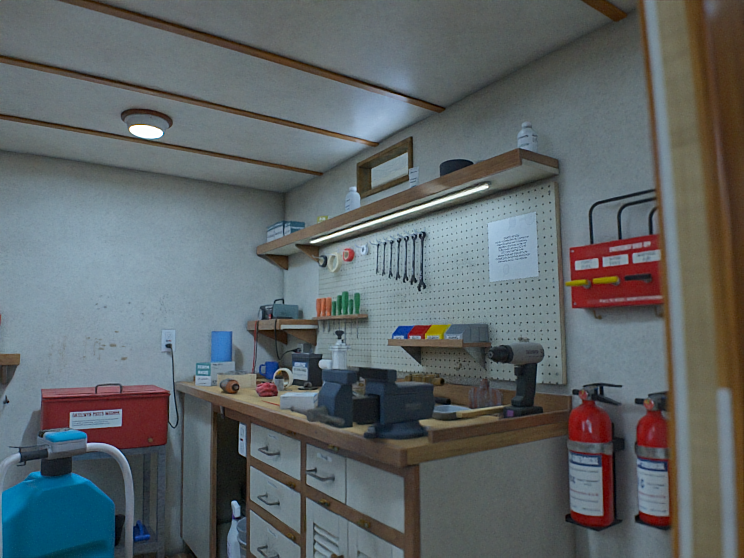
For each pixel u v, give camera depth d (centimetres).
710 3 60.6
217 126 216.8
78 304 251.2
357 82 177.9
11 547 149.9
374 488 125.1
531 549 132.3
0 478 146.6
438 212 200.6
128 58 161.2
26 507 153.2
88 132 217.6
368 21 144.1
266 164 263.3
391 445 115.3
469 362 178.8
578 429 131.3
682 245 60.9
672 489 59.9
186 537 257.8
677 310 60.9
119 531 223.1
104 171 263.4
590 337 143.7
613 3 134.6
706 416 57.4
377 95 189.9
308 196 294.0
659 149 63.9
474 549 121.2
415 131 215.4
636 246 127.9
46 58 159.3
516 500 130.7
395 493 118.2
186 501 260.3
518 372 142.8
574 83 152.3
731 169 58.6
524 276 161.2
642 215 133.1
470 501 121.8
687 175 60.7
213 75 173.6
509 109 173.2
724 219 57.1
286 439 166.4
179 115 205.1
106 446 172.0
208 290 288.6
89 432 210.8
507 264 167.2
